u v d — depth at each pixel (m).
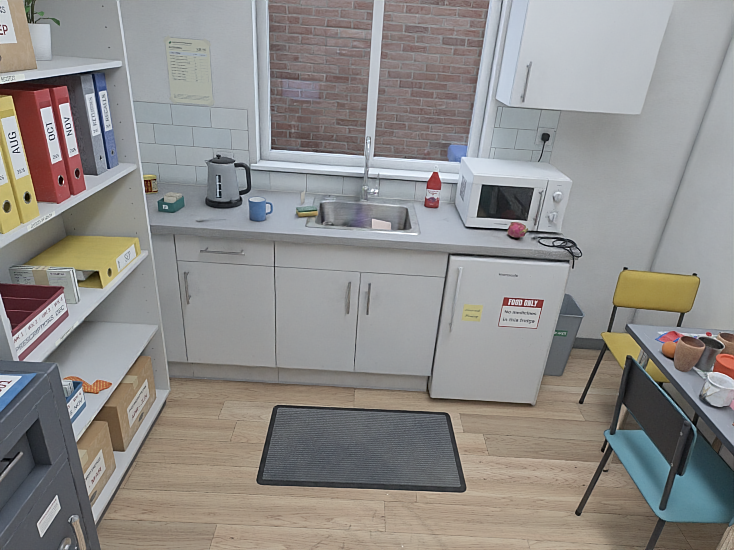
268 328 2.508
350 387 2.740
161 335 2.339
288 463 2.234
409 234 2.336
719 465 1.770
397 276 2.379
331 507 2.053
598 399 2.796
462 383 2.600
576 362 3.104
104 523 1.929
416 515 2.047
